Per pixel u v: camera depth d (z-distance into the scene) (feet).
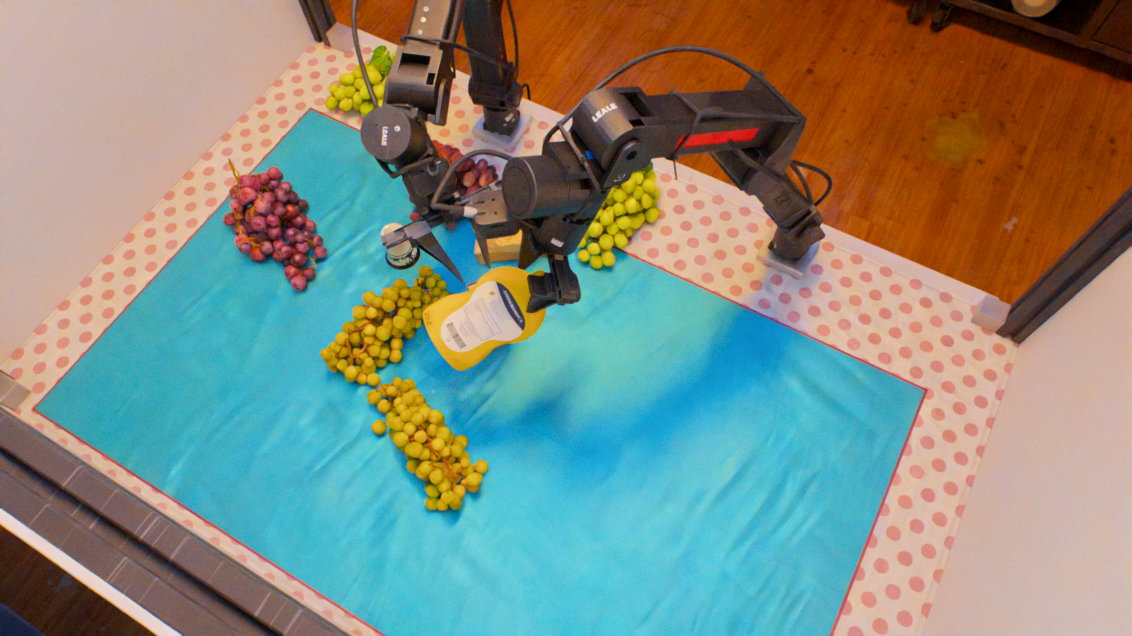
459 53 8.449
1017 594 2.649
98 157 4.012
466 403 3.887
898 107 7.987
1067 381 3.122
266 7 4.573
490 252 4.174
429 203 3.124
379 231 4.366
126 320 4.139
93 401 3.930
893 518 3.590
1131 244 3.134
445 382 3.941
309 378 3.965
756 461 3.723
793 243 3.902
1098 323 3.094
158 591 1.311
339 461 3.763
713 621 3.401
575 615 3.423
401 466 3.745
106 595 1.310
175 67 4.191
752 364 3.953
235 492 3.703
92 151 3.966
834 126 7.889
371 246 4.322
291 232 4.139
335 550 3.570
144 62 4.009
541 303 3.014
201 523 3.641
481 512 3.637
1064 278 3.461
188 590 1.340
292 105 4.808
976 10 8.042
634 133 2.438
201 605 1.326
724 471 3.704
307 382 3.955
